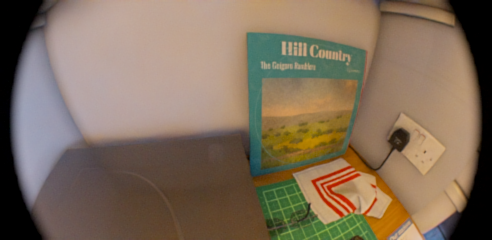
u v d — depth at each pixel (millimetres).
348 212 223
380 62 281
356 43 271
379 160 314
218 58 244
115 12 147
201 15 195
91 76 189
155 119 282
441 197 123
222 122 325
